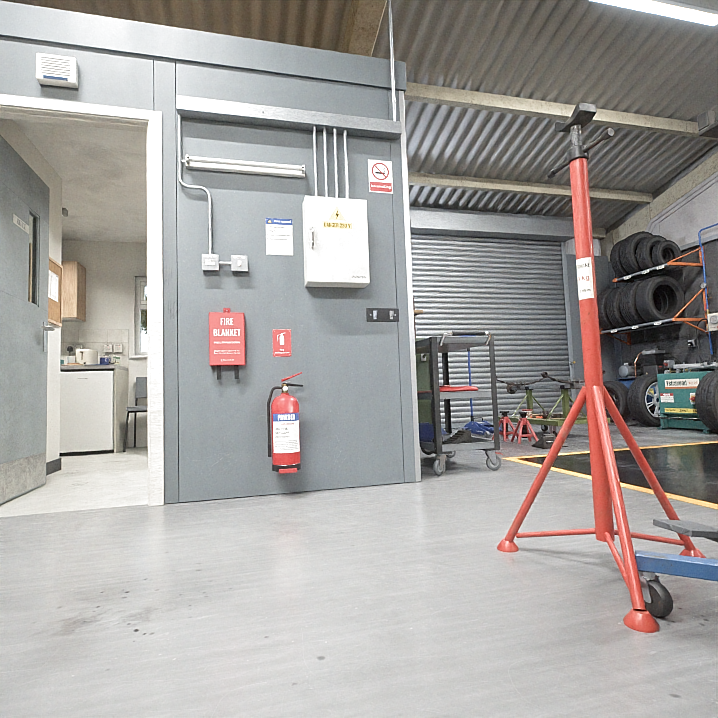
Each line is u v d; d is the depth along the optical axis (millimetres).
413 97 4379
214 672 904
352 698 812
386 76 2842
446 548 1560
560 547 1531
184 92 2549
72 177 3874
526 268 6779
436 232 6336
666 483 2435
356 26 3461
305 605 1177
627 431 1356
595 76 4524
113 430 4822
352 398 2648
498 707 776
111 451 4968
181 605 1202
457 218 6276
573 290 7005
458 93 4474
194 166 2502
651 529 1684
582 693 804
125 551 1650
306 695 825
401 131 2773
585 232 1364
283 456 2363
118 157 3583
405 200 2824
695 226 5846
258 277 2570
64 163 3644
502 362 6559
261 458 2498
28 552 1679
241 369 2509
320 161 2712
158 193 2460
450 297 6438
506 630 1021
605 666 878
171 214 2482
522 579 1288
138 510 2258
